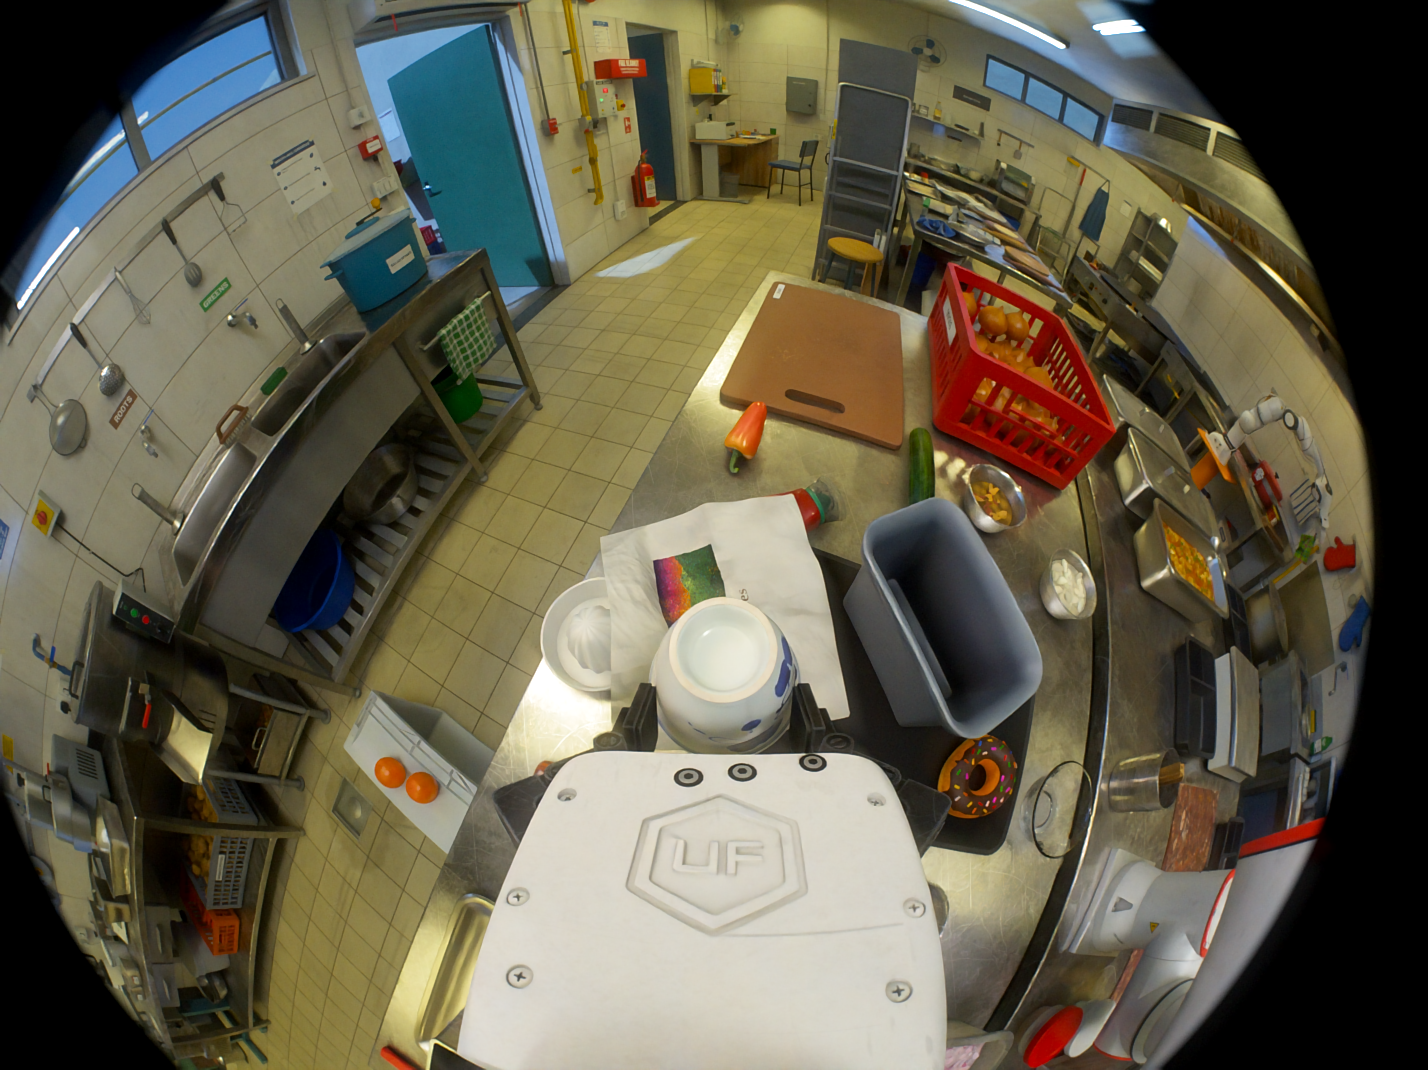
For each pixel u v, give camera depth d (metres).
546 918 0.058
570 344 2.132
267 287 0.789
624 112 1.907
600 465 1.686
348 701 1.279
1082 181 1.520
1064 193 1.853
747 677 0.151
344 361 0.863
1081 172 1.442
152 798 0.514
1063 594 0.389
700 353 1.993
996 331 0.559
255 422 0.881
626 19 1.176
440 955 0.269
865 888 0.060
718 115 2.972
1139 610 0.388
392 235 0.864
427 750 0.846
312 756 1.166
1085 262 1.638
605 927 0.056
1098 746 0.328
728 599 0.155
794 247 2.674
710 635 0.161
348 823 1.064
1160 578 0.350
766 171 3.475
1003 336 1.203
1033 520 0.485
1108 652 0.377
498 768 0.399
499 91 1.165
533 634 1.372
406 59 0.881
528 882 0.068
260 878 0.717
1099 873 0.226
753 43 2.078
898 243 1.956
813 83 2.284
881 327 0.691
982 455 0.546
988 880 0.281
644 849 0.077
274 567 0.848
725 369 0.657
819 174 3.515
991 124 1.744
